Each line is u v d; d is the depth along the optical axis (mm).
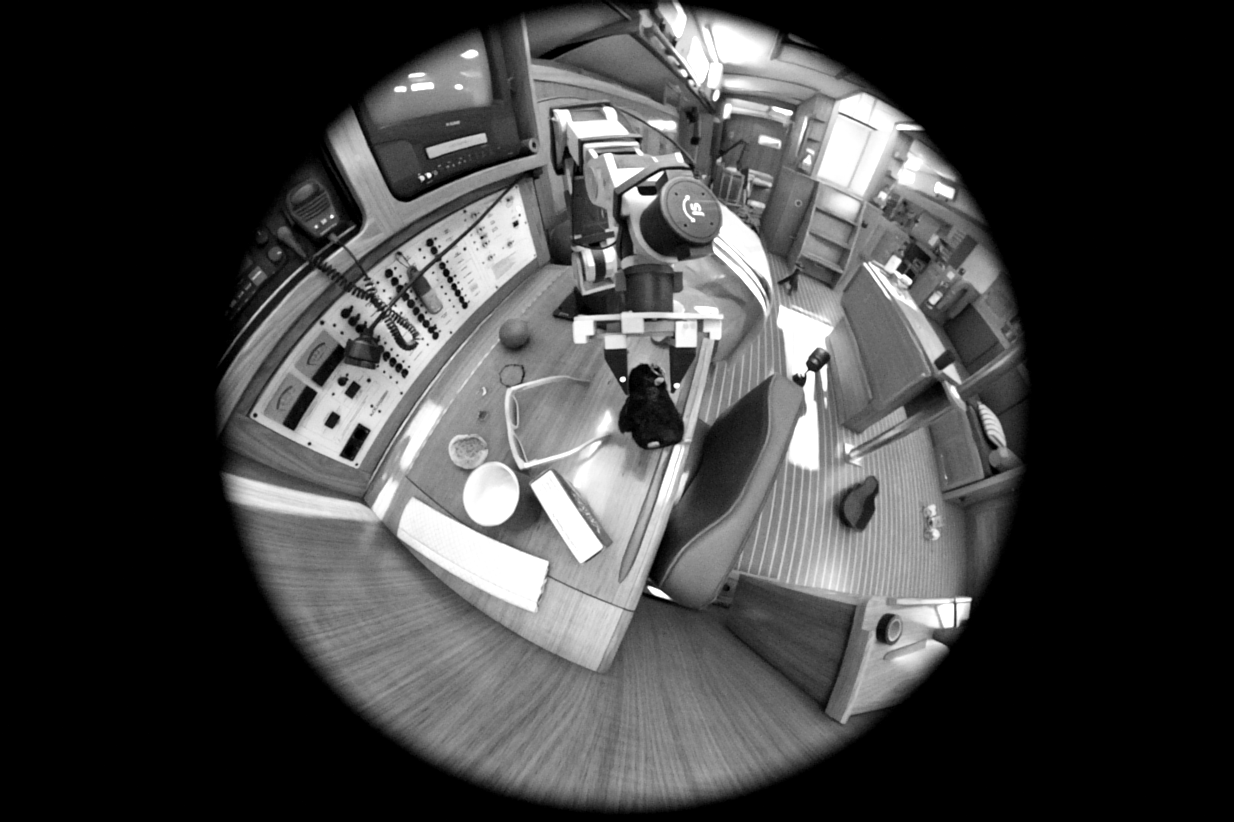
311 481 199
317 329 179
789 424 360
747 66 686
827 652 193
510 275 544
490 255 452
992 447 569
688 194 133
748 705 159
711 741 100
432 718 57
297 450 176
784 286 1954
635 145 179
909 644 119
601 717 124
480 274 453
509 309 543
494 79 180
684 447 359
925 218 1414
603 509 316
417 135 157
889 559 751
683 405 402
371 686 50
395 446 360
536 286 590
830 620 229
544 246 620
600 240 377
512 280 562
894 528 832
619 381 276
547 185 500
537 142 344
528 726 89
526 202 473
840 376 1296
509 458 353
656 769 67
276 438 141
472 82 157
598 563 279
